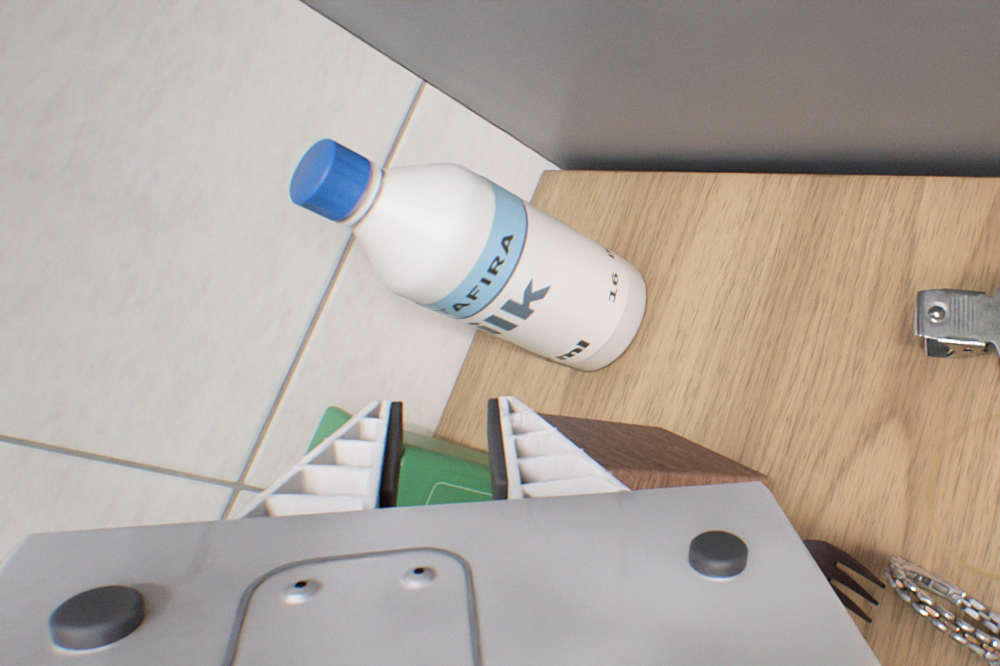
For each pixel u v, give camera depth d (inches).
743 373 17.18
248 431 19.55
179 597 2.85
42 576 2.86
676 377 18.23
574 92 19.12
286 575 3.02
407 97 21.49
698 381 17.82
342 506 4.93
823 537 14.73
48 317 16.61
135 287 17.62
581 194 22.84
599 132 21.06
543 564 3.25
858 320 16.01
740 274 18.26
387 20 18.70
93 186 16.92
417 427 22.67
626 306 19.01
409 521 3.41
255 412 19.61
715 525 3.65
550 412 20.24
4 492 16.39
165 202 17.86
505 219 16.58
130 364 17.70
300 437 20.43
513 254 16.64
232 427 19.29
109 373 17.45
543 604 3.04
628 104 18.76
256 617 2.81
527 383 21.17
